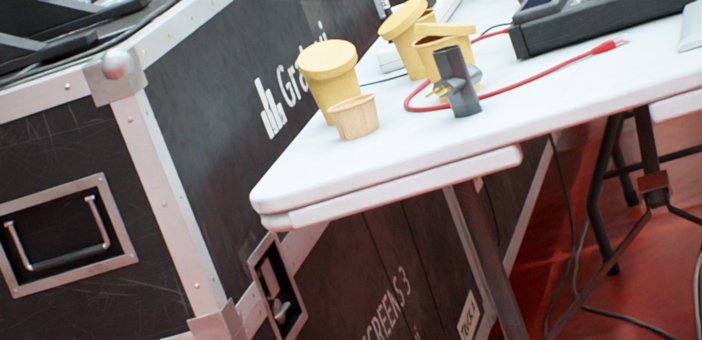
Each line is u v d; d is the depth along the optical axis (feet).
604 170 11.384
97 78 6.203
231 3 7.436
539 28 6.732
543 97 6.083
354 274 7.964
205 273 6.346
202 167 6.616
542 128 5.862
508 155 5.921
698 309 9.361
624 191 12.842
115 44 6.656
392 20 7.206
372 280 8.189
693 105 5.739
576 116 5.825
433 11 7.162
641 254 11.770
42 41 7.574
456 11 8.519
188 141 6.559
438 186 6.008
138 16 7.266
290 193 6.125
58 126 6.300
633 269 11.543
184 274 6.363
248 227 6.889
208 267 6.387
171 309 6.422
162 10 6.959
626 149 14.378
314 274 7.457
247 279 6.725
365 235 8.283
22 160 6.371
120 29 7.029
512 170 11.721
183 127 6.551
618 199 13.142
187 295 6.392
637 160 13.955
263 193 6.233
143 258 6.385
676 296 10.792
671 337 10.126
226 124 6.979
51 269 6.520
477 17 8.136
